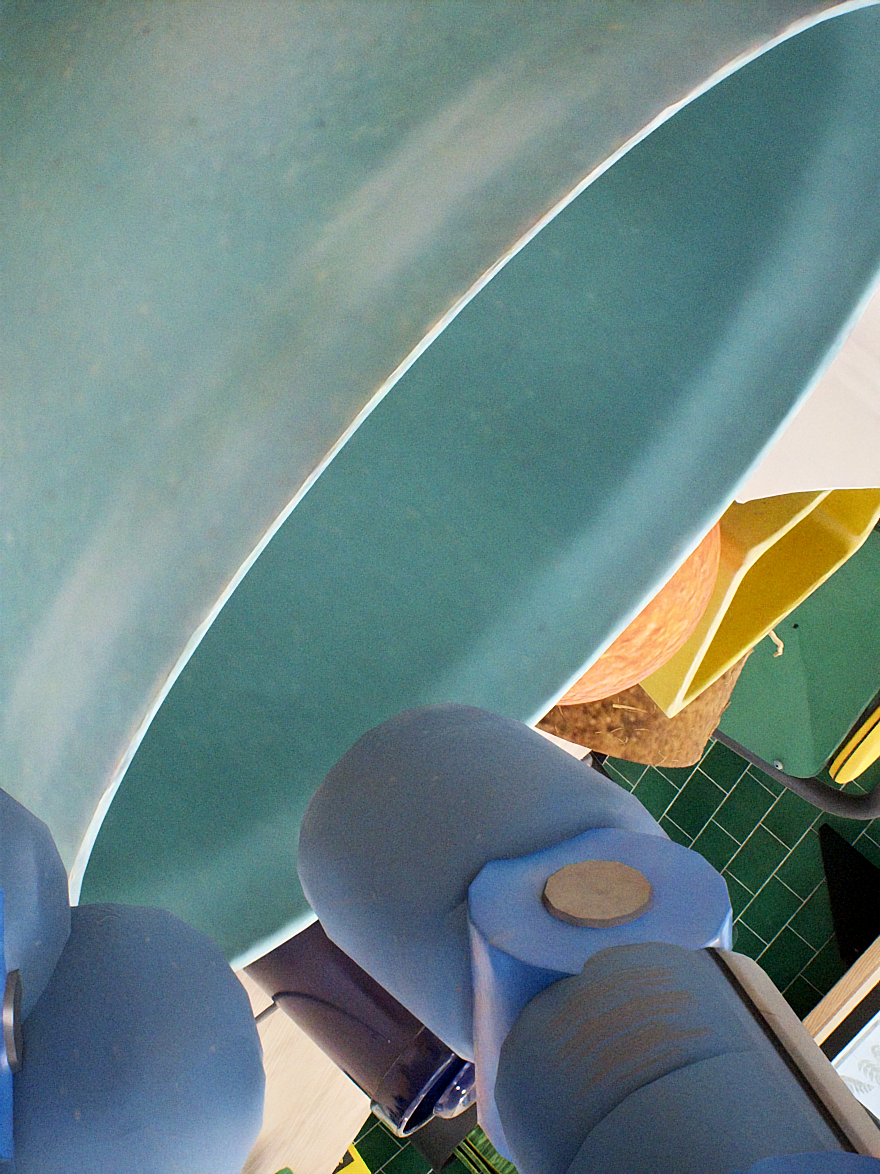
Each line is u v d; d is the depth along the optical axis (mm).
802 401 322
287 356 187
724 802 4960
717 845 5035
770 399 324
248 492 187
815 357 317
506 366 339
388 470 342
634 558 336
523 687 335
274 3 201
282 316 189
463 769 135
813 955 4984
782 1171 101
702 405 328
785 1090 107
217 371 191
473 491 341
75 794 204
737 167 306
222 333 191
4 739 212
